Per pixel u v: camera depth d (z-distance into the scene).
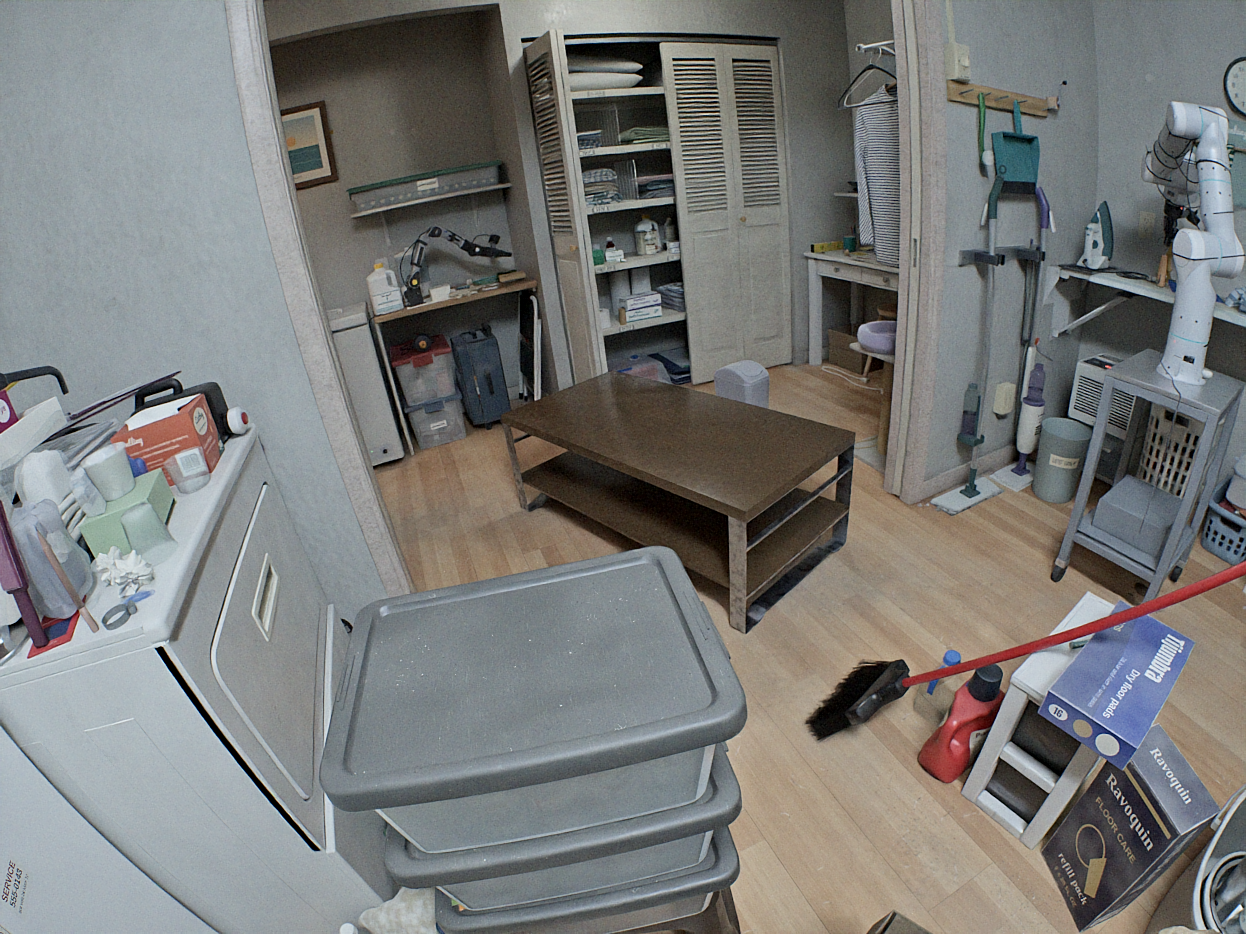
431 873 0.564
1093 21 1.576
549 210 2.827
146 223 0.958
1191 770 0.669
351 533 1.434
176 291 1.044
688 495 1.663
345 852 0.867
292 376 1.224
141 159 0.898
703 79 2.821
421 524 2.538
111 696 0.577
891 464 2.249
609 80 2.787
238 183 1.008
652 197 3.235
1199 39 1.188
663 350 4.077
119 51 0.771
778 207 3.290
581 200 2.567
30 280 0.882
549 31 2.169
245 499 1.018
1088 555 1.767
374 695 0.595
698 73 2.776
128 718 0.597
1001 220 1.808
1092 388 2.052
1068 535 1.604
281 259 1.100
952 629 1.608
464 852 0.593
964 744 1.160
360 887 0.888
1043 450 2.041
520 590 0.734
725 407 2.131
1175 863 0.817
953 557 1.895
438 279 3.324
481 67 2.869
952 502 2.153
